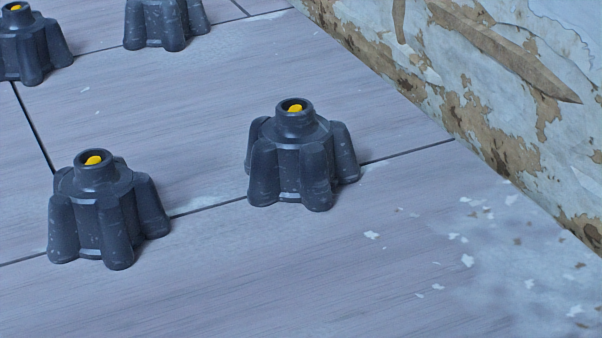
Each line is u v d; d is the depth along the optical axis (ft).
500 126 1.651
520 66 1.542
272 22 2.221
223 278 1.466
